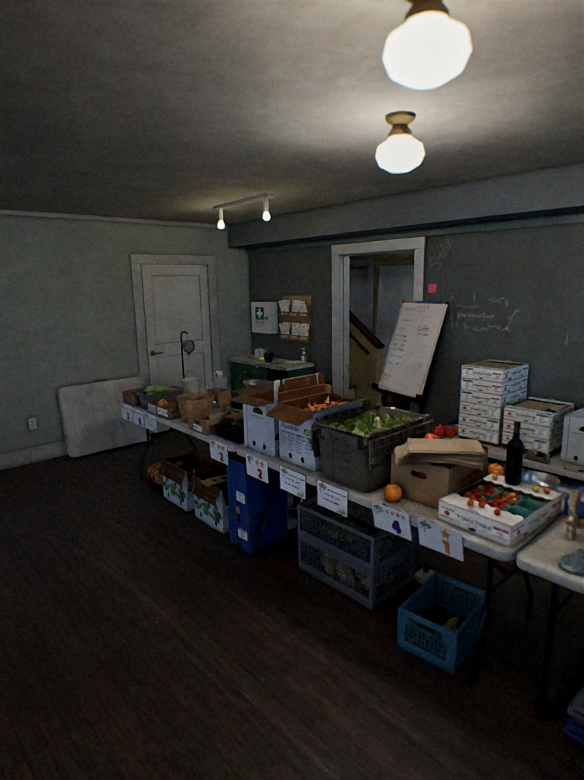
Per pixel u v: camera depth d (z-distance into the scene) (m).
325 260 5.580
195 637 2.508
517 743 1.868
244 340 6.762
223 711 2.055
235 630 2.557
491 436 3.866
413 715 2.015
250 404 2.899
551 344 3.885
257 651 2.403
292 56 1.696
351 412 2.828
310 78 1.885
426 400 4.850
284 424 2.880
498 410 3.791
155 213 5.230
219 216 4.836
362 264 7.756
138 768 1.801
